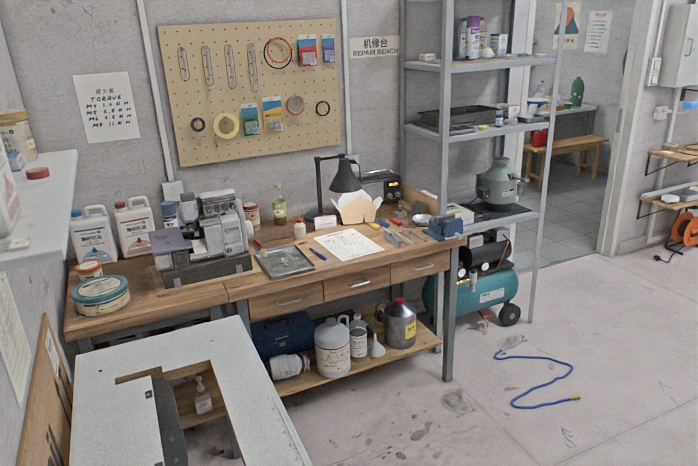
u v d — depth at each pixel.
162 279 2.040
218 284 2.026
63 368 1.657
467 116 2.674
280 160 2.582
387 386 2.669
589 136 5.646
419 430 2.380
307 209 2.735
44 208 1.004
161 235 2.053
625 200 3.796
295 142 2.559
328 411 2.517
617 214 3.805
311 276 2.093
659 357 2.804
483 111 2.692
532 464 2.180
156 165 2.343
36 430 1.205
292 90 2.466
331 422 2.448
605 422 2.383
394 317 2.592
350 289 2.223
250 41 2.312
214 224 1.989
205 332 1.826
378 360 2.580
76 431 1.404
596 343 2.941
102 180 2.270
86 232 2.145
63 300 2.025
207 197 1.962
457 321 3.202
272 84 2.417
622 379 2.651
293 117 2.512
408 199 2.859
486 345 2.962
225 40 2.267
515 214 2.860
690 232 3.875
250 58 2.337
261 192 2.596
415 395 2.599
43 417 1.290
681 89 3.647
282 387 2.420
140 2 2.093
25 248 0.820
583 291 3.480
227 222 2.005
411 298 3.247
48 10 1.988
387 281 2.293
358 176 2.743
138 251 2.279
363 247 2.294
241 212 2.039
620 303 3.323
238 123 2.367
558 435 2.321
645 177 3.804
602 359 2.806
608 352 2.860
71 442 1.368
